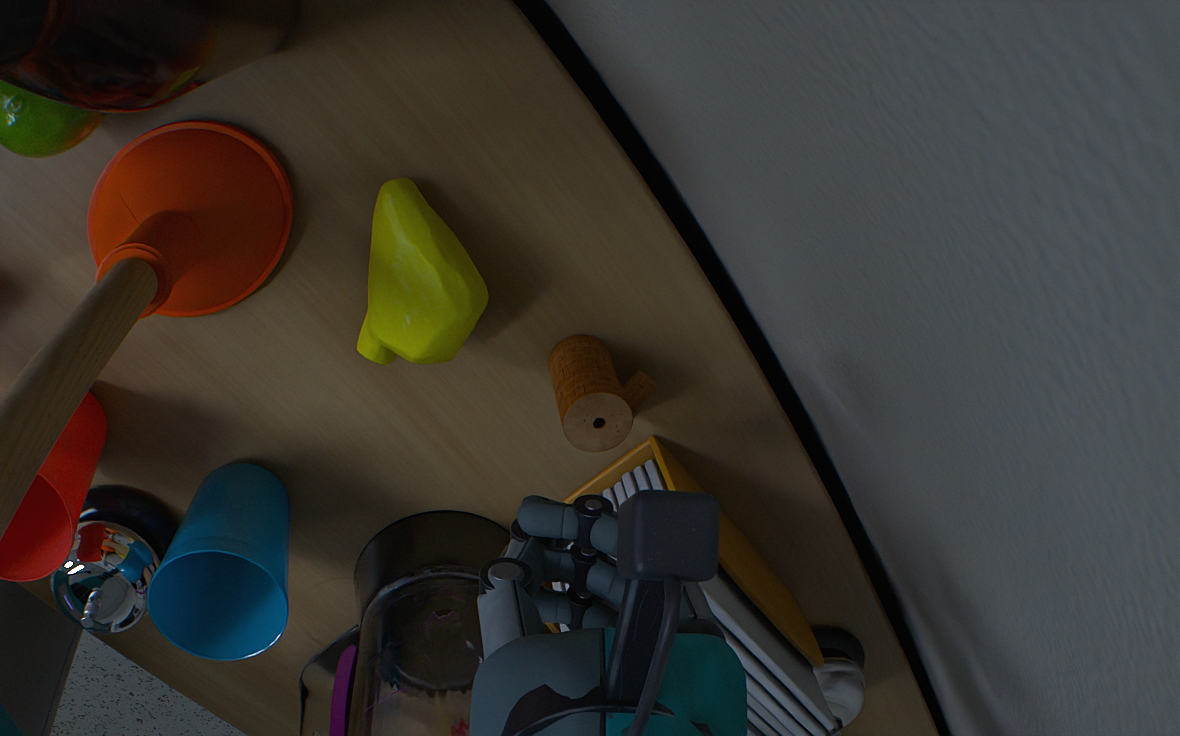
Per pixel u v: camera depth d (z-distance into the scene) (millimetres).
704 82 135
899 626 768
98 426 345
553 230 340
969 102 51
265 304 340
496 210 328
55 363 180
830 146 95
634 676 198
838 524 511
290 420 393
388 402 397
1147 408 56
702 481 470
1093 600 101
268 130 274
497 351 386
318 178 298
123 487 397
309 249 324
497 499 458
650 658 194
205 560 413
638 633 188
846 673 573
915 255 94
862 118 76
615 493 453
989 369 94
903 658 630
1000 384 93
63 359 183
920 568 316
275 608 399
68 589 382
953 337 101
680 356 404
